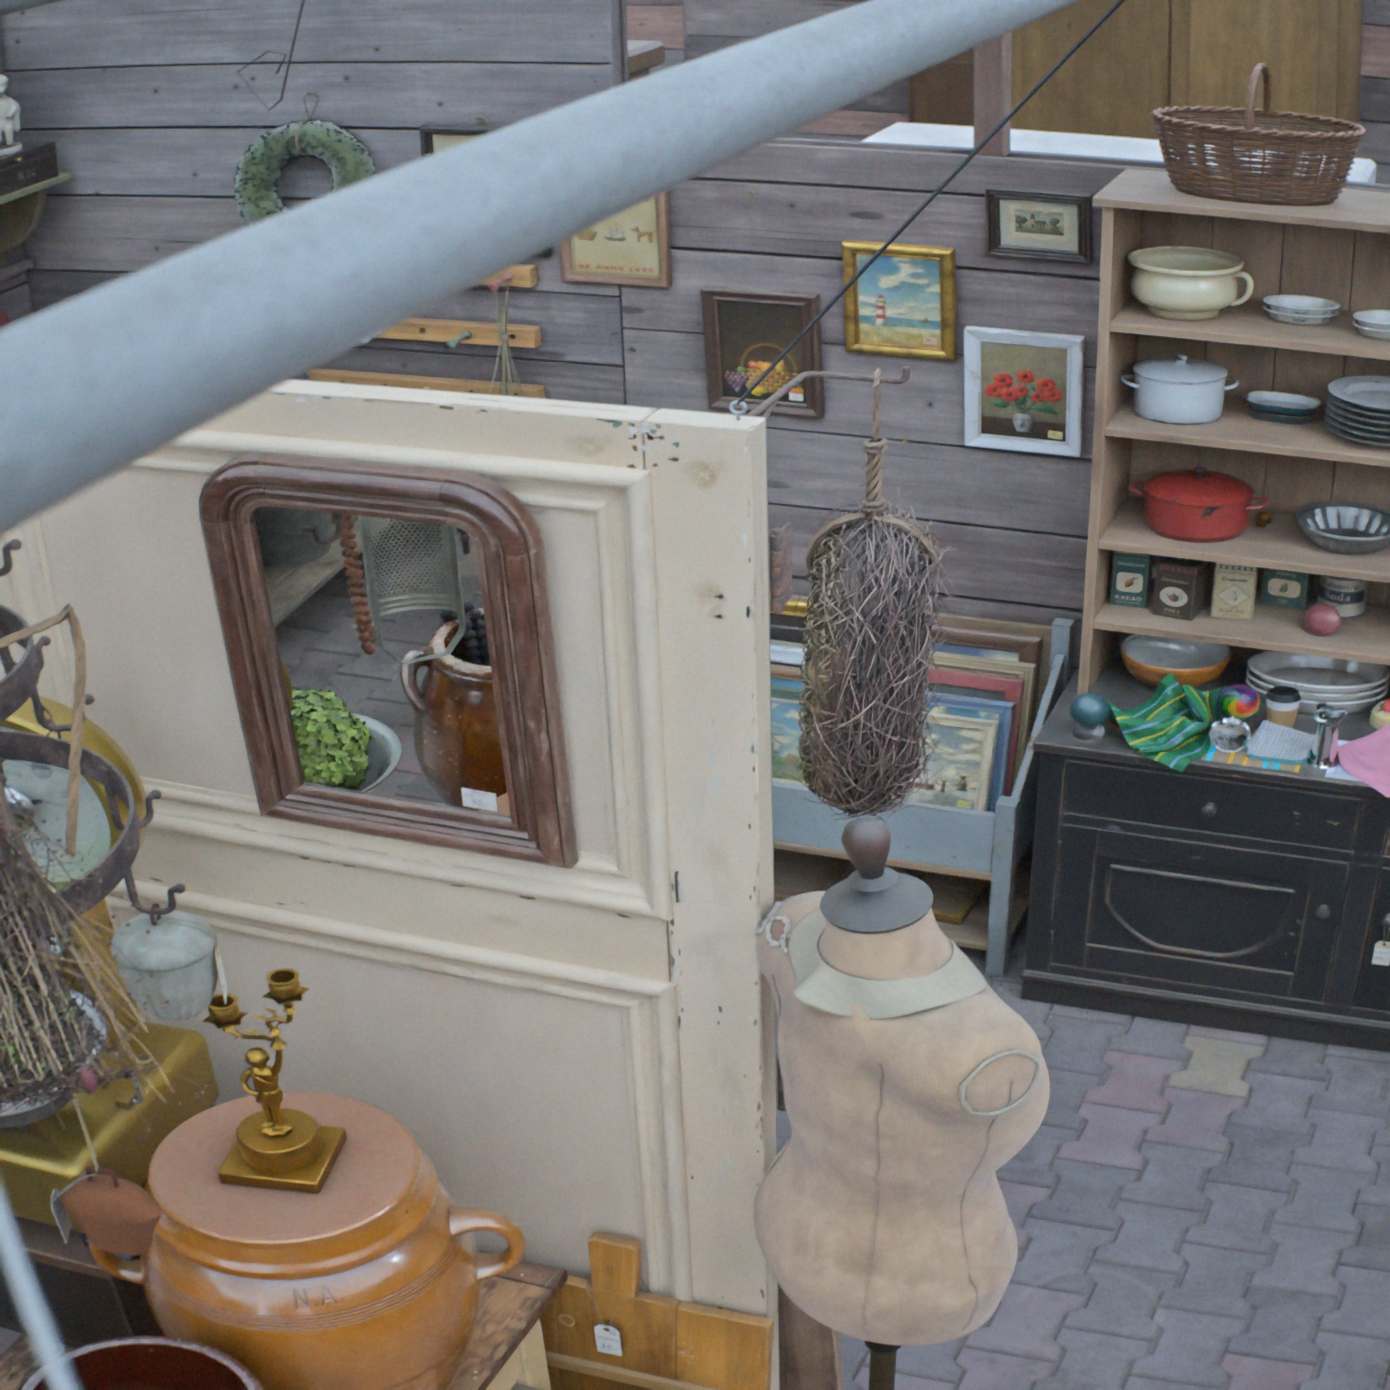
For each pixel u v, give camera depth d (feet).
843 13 3.309
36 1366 8.425
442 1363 7.761
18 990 5.378
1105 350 12.971
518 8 14.054
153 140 15.559
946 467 14.842
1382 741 13.614
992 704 15.190
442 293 2.158
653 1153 8.780
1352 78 25.340
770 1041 8.301
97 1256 7.794
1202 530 13.532
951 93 37.405
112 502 7.960
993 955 15.082
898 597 7.638
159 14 14.957
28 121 15.829
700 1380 9.234
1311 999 14.108
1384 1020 13.998
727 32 40.108
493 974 8.530
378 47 14.549
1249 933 14.031
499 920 8.334
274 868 8.610
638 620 7.326
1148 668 14.133
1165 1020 14.573
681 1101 8.514
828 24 3.207
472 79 14.452
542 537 7.390
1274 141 11.980
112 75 15.364
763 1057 8.258
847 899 7.212
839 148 13.879
